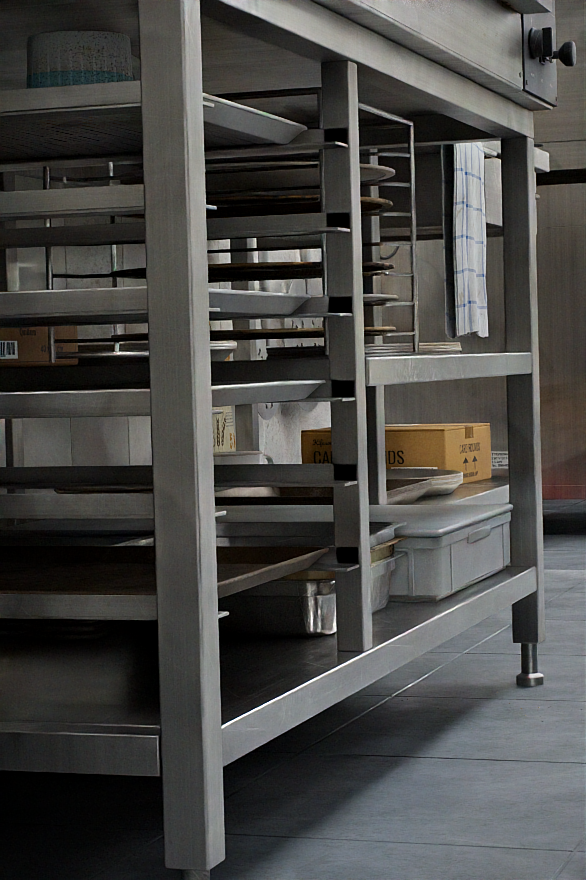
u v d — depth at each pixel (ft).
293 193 12.358
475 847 6.438
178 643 5.426
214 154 6.902
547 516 19.149
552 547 16.125
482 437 13.281
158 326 5.403
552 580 13.822
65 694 6.163
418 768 7.684
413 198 8.192
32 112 5.641
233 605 7.277
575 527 17.880
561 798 7.099
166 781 5.455
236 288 14.112
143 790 7.428
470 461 13.068
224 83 8.264
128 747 5.489
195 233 5.399
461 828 6.695
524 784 7.346
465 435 12.981
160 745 5.472
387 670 7.085
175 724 5.439
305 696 6.232
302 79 8.211
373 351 8.596
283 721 6.035
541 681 9.515
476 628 11.529
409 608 8.008
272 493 11.627
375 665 6.948
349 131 6.799
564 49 9.261
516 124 9.147
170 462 5.409
